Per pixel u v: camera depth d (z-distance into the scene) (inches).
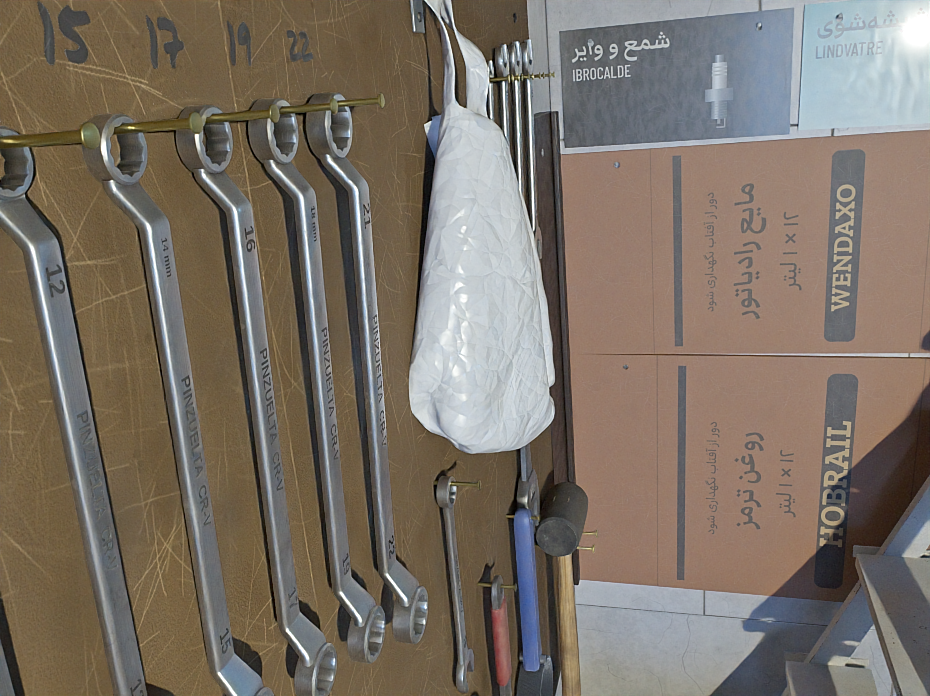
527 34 36.98
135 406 11.16
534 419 24.22
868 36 45.38
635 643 61.97
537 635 34.30
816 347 51.25
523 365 23.08
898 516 53.34
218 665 12.35
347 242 17.94
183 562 12.22
